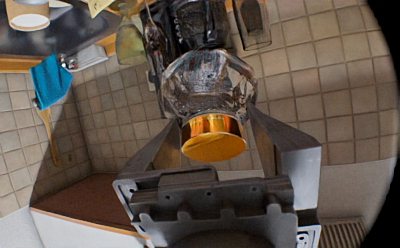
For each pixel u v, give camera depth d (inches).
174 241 3.90
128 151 34.29
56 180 32.32
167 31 19.54
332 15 18.75
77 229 22.01
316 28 19.74
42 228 26.55
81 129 38.54
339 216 21.76
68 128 36.05
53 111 33.74
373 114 18.54
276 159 4.09
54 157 32.27
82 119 38.16
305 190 3.92
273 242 3.45
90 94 35.94
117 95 33.20
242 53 23.68
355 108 19.36
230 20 23.56
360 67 18.45
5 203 24.54
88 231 21.04
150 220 3.74
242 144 6.30
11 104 27.55
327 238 19.62
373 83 18.08
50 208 25.41
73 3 17.27
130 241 18.20
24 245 25.57
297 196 4.02
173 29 21.55
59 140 34.02
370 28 17.12
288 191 3.16
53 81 27.15
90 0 15.82
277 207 3.07
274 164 4.19
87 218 21.50
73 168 35.66
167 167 5.56
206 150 6.69
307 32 20.22
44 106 24.44
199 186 3.48
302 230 4.09
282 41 21.53
